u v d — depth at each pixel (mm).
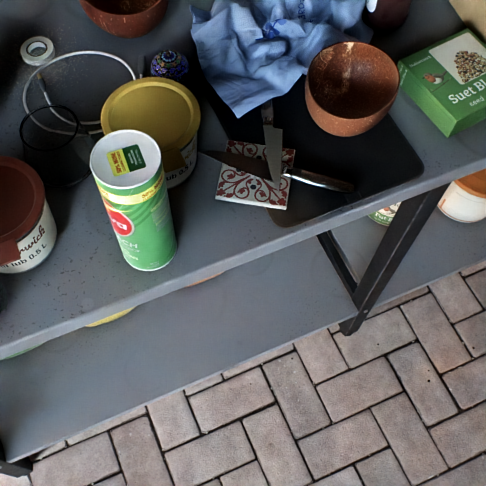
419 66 762
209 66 791
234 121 763
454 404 1443
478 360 1491
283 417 1431
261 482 1362
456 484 1361
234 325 1319
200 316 1329
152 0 832
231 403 1443
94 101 781
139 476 1369
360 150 743
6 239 591
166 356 1288
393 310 1551
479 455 1392
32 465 1374
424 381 1467
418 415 1431
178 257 680
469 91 743
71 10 856
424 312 1548
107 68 807
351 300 1346
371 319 1540
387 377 1471
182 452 1392
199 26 798
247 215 705
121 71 804
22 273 671
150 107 669
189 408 1438
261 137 751
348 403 1443
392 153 741
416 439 1406
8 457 1195
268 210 704
